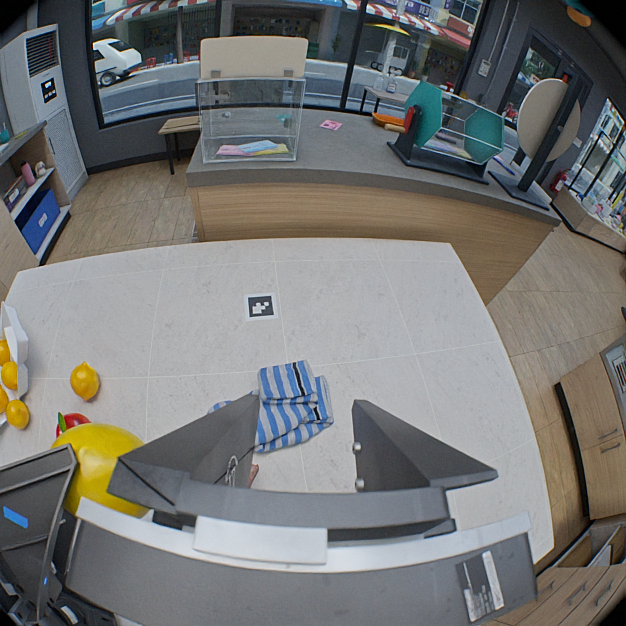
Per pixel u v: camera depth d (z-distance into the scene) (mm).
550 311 1779
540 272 2042
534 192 798
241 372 500
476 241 858
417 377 536
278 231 733
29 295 509
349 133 737
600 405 959
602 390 958
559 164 2474
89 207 1760
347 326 580
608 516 689
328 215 710
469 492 416
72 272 565
